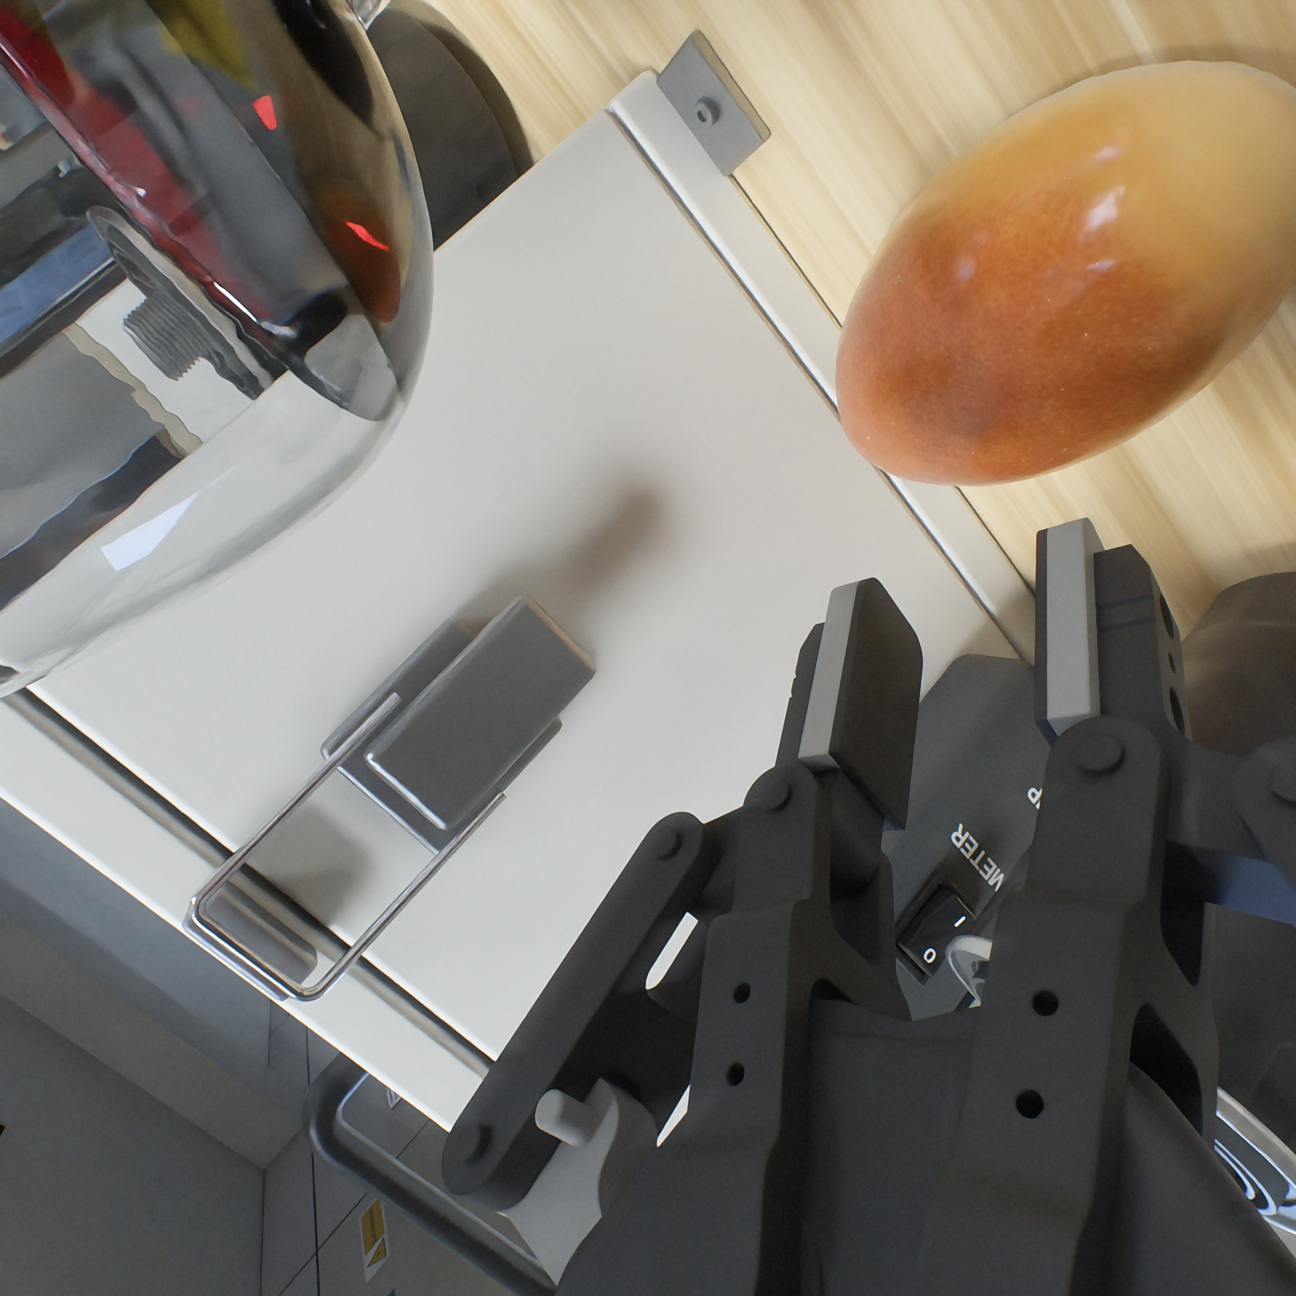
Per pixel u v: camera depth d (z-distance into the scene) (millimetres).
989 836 251
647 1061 130
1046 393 163
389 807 213
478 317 222
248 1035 5044
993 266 156
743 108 222
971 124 186
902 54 185
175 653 201
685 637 248
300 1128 4105
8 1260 2636
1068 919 87
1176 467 215
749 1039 100
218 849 212
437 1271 2779
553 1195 118
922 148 198
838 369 213
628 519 240
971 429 179
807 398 259
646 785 246
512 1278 281
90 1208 3053
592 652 238
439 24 292
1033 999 85
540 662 214
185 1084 3913
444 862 210
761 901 118
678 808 250
